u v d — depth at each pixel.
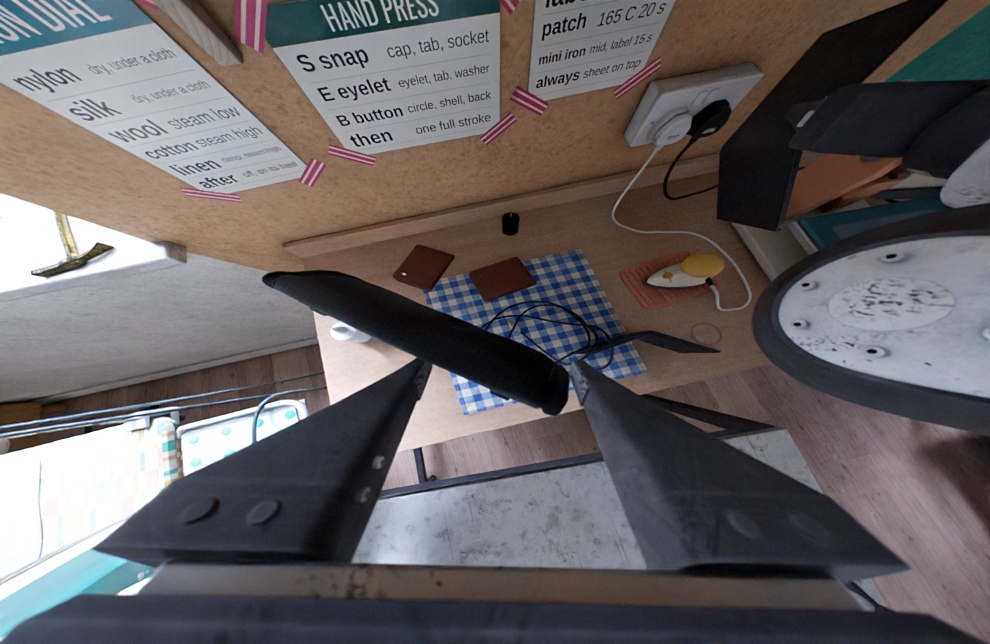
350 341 0.453
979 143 0.128
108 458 0.421
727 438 0.461
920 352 0.078
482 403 0.445
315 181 0.369
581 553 0.418
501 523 0.432
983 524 1.076
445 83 0.282
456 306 0.496
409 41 0.240
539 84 0.305
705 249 0.515
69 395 1.267
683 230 0.529
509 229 0.511
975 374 0.072
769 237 0.486
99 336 0.715
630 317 0.481
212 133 0.279
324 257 0.536
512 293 0.500
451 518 0.437
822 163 0.418
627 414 0.076
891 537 1.072
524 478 0.450
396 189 0.422
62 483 0.413
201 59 0.222
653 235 0.528
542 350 0.456
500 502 0.441
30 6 0.176
